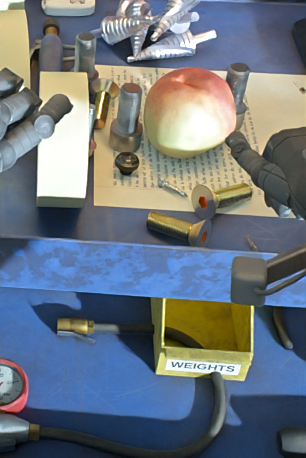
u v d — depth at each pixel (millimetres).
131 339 984
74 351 971
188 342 962
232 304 1007
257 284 405
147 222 651
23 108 454
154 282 597
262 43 870
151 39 797
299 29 869
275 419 900
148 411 909
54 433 868
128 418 902
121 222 666
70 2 912
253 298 407
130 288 605
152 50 839
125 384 936
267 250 641
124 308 1020
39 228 661
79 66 779
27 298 1033
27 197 689
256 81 816
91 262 589
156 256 578
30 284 613
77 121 606
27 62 680
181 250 572
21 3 838
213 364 921
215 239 651
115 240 651
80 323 980
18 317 1010
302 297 593
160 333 923
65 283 608
